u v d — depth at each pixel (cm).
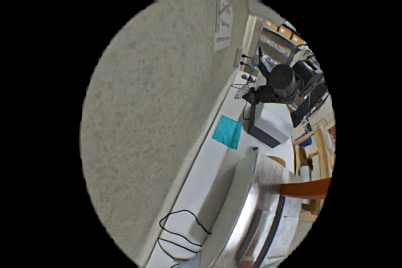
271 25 53.6
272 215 11.1
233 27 15.0
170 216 24.2
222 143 37.2
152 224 14.3
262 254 7.3
